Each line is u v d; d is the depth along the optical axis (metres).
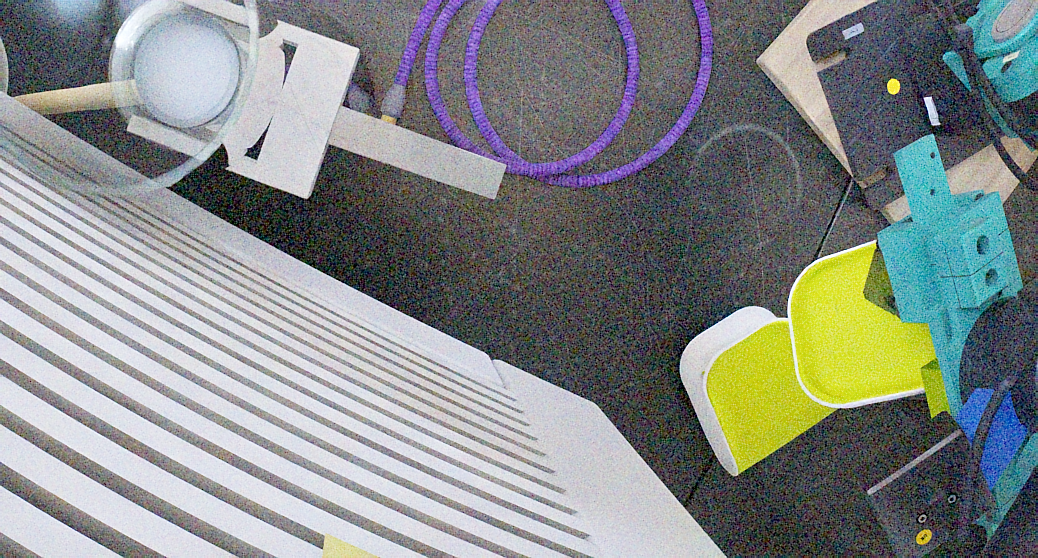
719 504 0.630
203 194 0.659
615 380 0.643
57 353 0.144
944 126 0.614
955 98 0.589
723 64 0.670
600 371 0.644
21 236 0.197
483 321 0.649
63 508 0.099
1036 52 0.476
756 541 0.626
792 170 0.660
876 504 0.305
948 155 0.636
